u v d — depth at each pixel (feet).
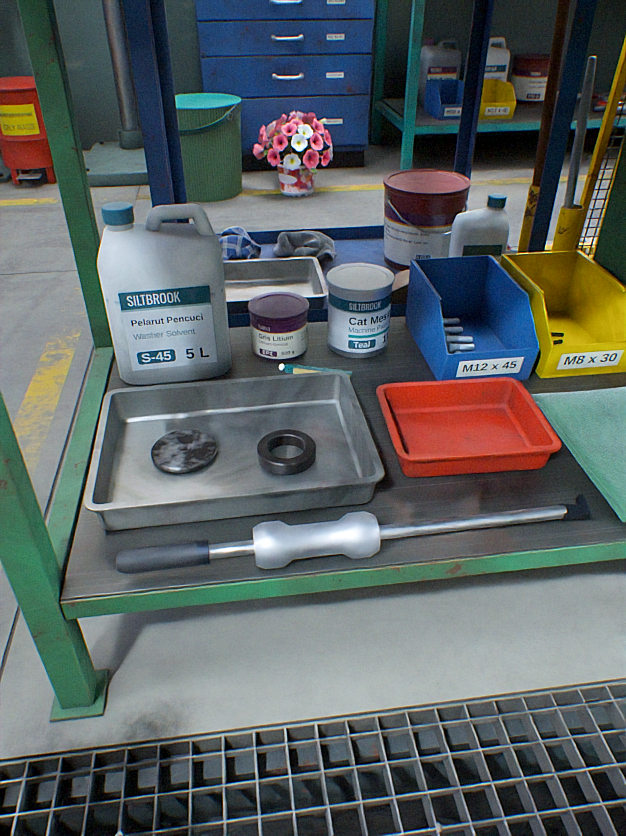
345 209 7.952
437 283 3.891
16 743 2.546
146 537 2.535
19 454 2.018
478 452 2.726
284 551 2.317
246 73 8.497
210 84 8.515
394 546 2.491
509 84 9.076
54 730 2.589
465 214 4.339
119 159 9.272
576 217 4.641
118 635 2.952
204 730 2.587
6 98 8.162
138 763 2.482
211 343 3.351
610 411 3.161
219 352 3.413
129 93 9.411
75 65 9.766
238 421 3.157
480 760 2.515
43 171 9.438
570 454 2.948
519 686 2.737
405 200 4.769
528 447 2.753
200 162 7.910
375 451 2.708
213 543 2.508
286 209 7.961
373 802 2.376
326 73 8.621
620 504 2.642
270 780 2.435
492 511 2.647
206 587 2.353
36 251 6.846
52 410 4.427
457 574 2.498
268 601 3.105
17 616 3.048
